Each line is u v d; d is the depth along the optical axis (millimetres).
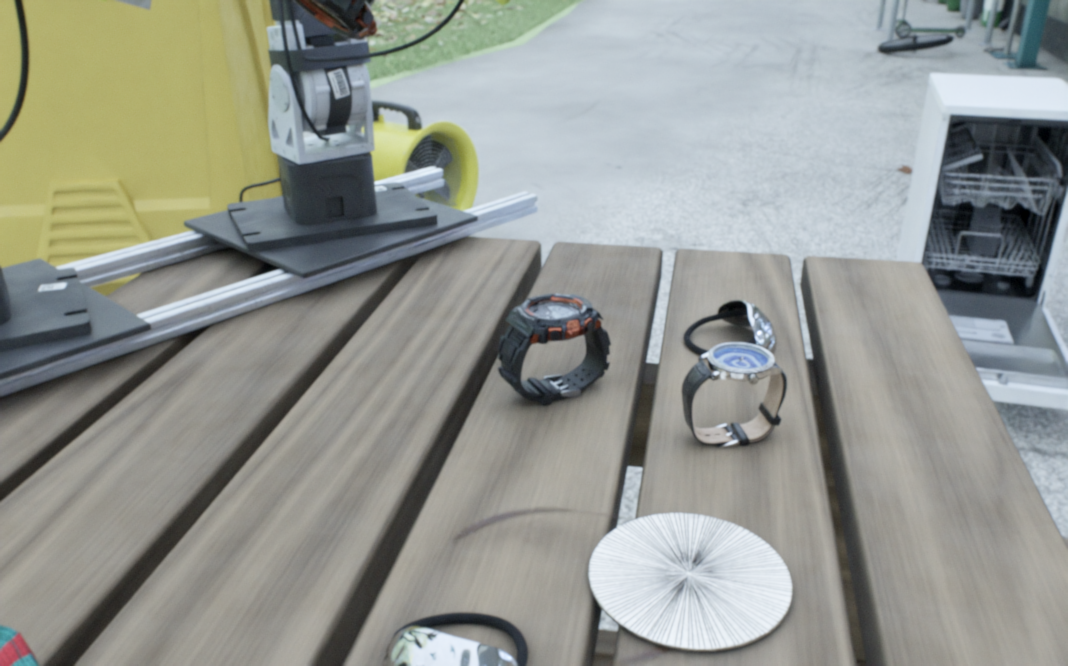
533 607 447
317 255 809
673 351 694
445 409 619
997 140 2469
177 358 689
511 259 870
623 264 857
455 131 2871
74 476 550
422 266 856
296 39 771
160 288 812
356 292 801
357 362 681
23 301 699
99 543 493
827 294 790
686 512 514
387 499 527
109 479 547
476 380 687
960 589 456
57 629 435
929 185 2209
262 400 631
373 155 2822
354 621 465
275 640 428
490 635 430
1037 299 2254
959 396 630
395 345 706
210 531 502
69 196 2174
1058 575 465
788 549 485
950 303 2212
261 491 535
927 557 478
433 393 638
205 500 547
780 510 515
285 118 823
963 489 532
